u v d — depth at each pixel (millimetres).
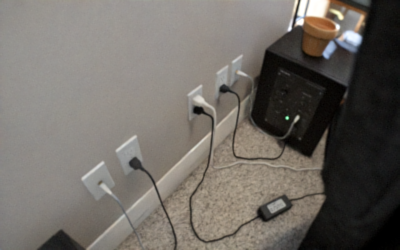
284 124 1096
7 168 375
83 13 364
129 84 537
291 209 948
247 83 1122
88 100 465
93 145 536
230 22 742
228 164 1092
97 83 463
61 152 468
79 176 543
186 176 1039
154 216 923
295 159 1115
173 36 572
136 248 836
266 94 1069
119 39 452
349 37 1097
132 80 538
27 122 374
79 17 362
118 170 659
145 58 536
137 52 508
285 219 920
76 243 488
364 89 176
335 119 1221
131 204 807
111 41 440
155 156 783
